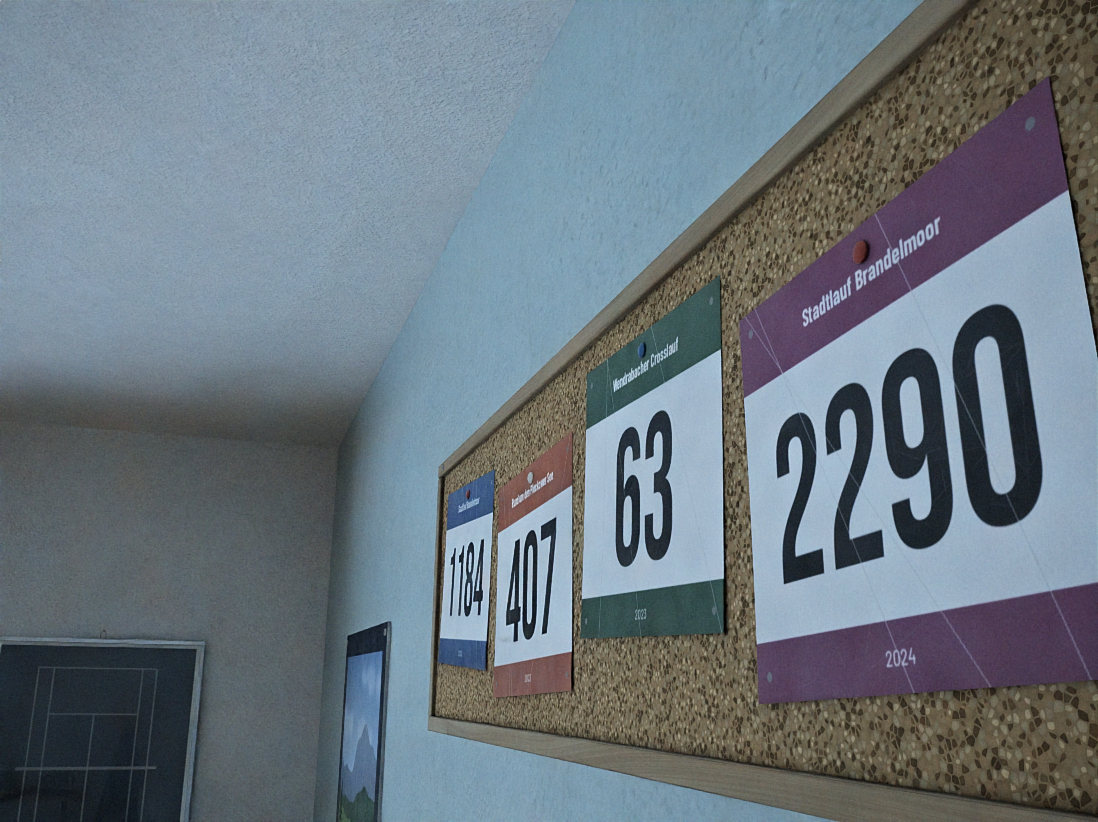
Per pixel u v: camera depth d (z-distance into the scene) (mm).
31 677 2252
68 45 963
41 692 2250
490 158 1158
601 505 686
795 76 506
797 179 477
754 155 541
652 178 679
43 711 2243
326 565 2506
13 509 2329
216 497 2468
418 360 1521
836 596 413
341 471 2456
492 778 922
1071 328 309
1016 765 315
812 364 448
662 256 613
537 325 915
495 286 1086
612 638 648
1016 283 333
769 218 499
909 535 373
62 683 2267
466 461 1102
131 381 2038
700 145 609
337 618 2250
